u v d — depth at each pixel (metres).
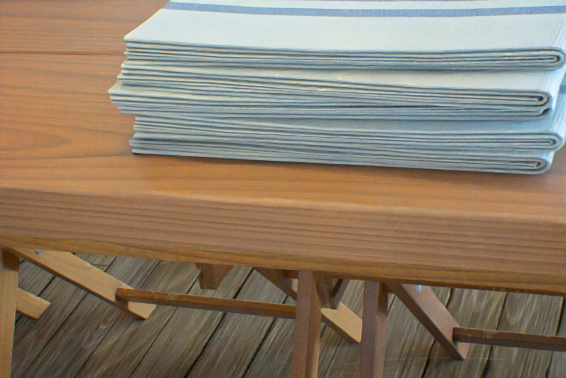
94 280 1.625
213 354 1.683
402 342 1.649
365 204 0.511
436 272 0.659
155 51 0.546
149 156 0.580
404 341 1.651
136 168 0.570
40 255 1.491
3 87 0.685
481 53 0.489
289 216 0.526
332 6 0.557
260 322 1.737
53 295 1.878
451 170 0.527
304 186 0.532
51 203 0.570
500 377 1.555
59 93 0.666
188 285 1.851
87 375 1.680
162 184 0.552
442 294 1.738
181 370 1.661
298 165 0.551
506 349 1.605
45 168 0.584
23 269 1.961
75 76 0.685
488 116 0.510
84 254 1.978
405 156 0.529
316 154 0.543
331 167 0.545
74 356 1.725
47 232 0.581
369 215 0.511
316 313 1.347
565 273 0.493
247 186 0.539
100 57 0.706
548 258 0.492
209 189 0.542
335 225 0.520
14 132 0.627
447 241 0.505
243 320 1.748
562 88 0.529
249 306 1.609
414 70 0.509
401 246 0.514
